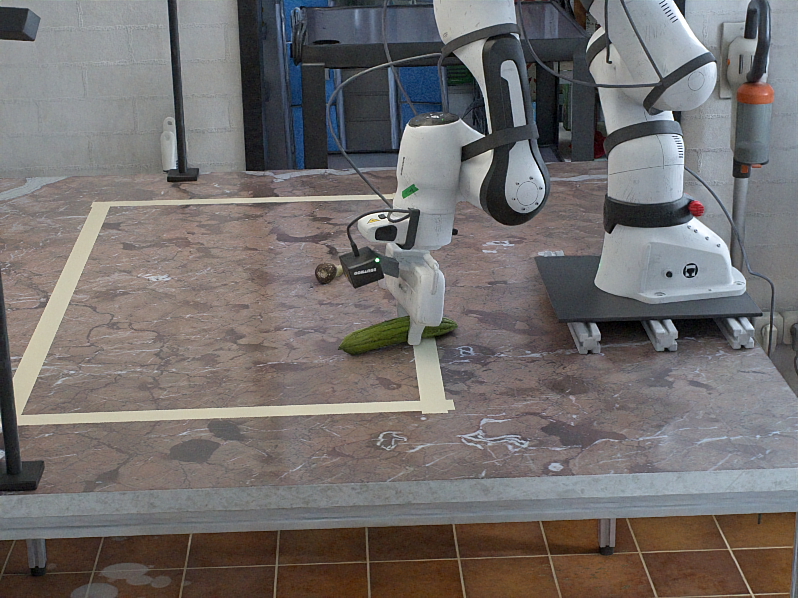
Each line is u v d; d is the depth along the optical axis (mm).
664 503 1925
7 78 3744
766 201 3914
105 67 3744
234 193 3097
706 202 3909
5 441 1880
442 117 2214
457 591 3395
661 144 2317
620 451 1950
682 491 1901
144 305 2489
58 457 1964
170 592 3414
